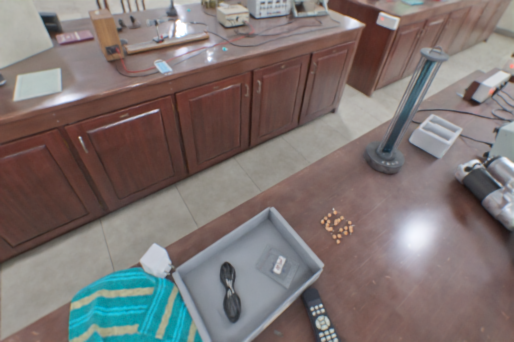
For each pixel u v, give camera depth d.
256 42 1.923
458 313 0.690
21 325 1.396
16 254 1.641
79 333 0.612
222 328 0.634
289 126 2.549
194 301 0.673
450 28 3.542
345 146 1.145
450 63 4.140
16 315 1.427
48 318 0.633
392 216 0.897
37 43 1.600
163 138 1.736
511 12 5.061
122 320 0.635
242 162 2.344
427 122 1.171
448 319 0.679
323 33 2.132
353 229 0.853
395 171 1.034
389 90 3.418
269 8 2.299
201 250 0.775
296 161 2.390
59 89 1.332
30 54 1.580
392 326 0.661
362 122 2.878
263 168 2.306
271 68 1.968
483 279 0.759
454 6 3.270
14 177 1.323
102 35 1.488
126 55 1.659
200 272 0.726
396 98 3.283
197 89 1.681
